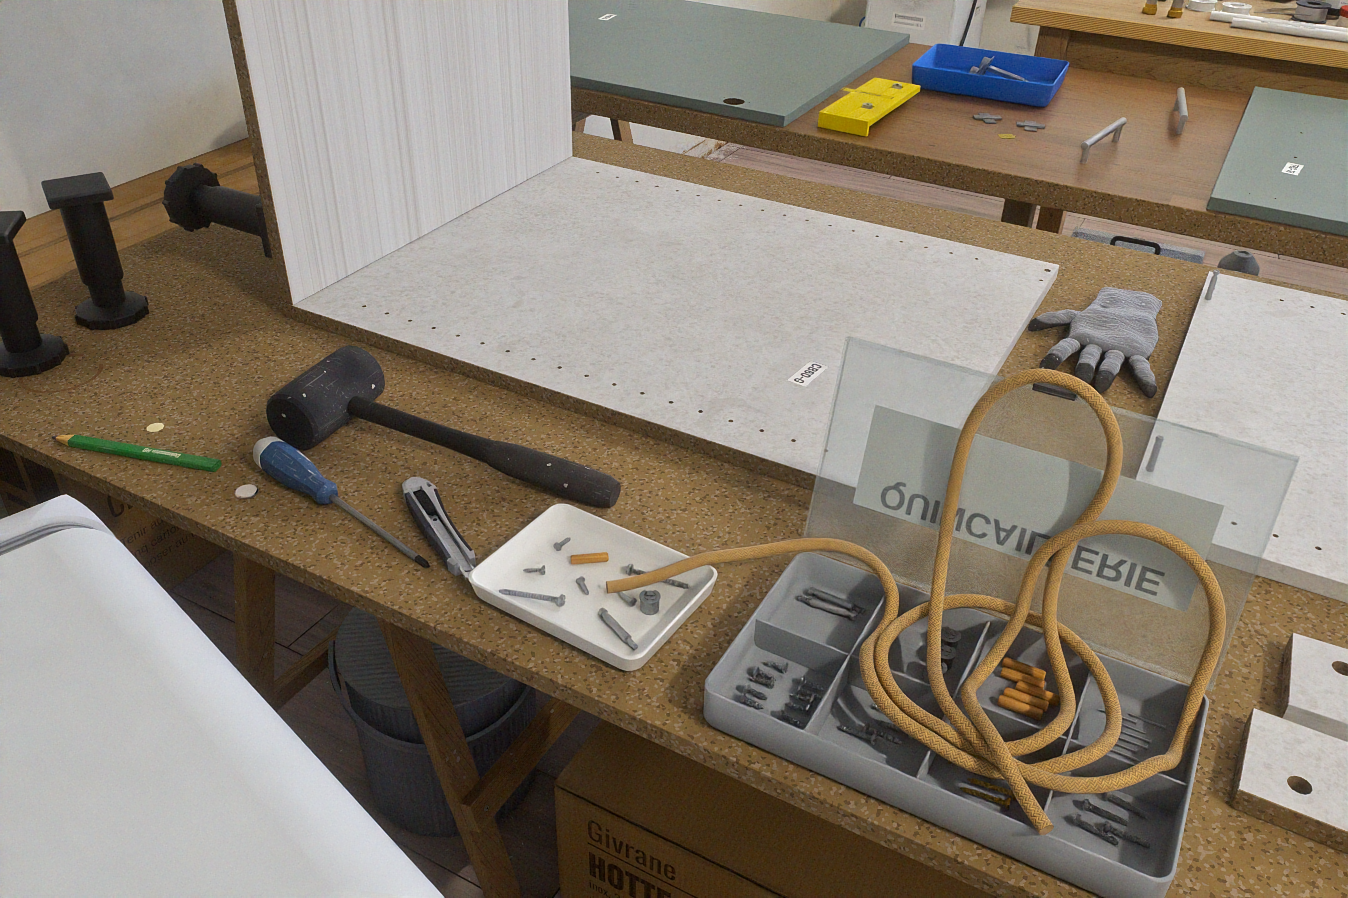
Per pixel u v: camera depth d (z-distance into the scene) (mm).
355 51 1183
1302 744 731
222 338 1184
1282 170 1574
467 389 1110
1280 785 703
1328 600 877
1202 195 1538
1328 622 856
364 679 1437
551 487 954
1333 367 1149
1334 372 1141
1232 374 1133
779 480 994
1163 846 679
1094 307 1240
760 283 1283
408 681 1280
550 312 1212
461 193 1413
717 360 1133
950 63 2031
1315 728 760
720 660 759
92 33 1778
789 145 1736
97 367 1129
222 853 399
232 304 1249
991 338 1185
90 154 1835
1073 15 2062
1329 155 1632
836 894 1209
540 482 957
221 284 1290
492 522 935
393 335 1161
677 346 1155
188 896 385
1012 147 1684
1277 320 1234
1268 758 721
